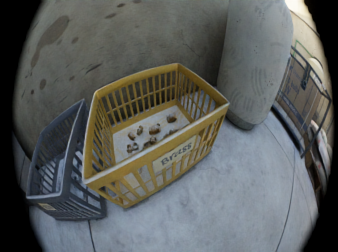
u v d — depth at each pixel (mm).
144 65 394
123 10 219
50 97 161
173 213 253
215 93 284
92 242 140
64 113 214
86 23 160
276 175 275
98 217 195
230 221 220
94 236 156
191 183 312
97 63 272
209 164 354
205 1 315
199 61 531
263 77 250
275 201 202
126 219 226
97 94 284
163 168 211
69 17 92
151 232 214
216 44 511
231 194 277
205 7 338
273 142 405
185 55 466
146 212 249
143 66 395
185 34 397
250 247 137
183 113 513
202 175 329
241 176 313
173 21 336
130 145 354
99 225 187
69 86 226
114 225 204
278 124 520
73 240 98
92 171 144
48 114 173
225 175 323
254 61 253
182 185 308
